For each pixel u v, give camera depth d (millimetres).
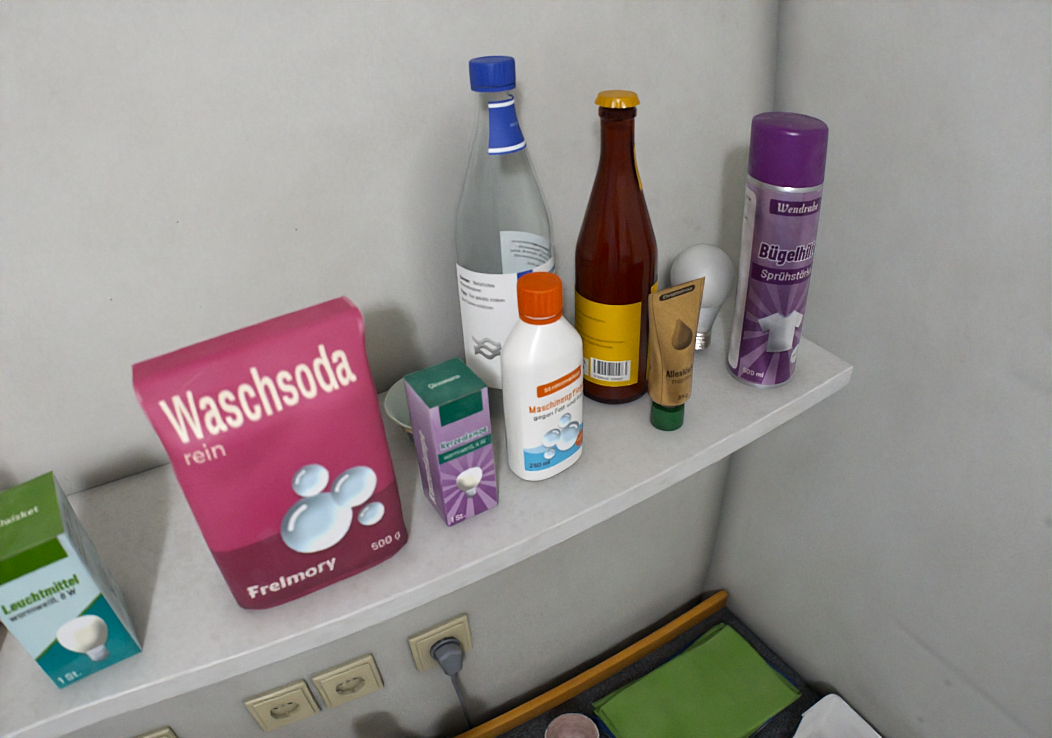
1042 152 467
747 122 722
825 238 723
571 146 619
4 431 447
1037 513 539
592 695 945
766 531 943
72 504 484
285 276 530
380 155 531
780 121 504
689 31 634
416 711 863
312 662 719
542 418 481
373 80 504
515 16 540
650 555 981
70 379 465
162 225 464
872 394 715
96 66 395
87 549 355
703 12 633
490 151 487
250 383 360
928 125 565
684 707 869
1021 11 444
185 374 346
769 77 713
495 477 478
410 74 516
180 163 454
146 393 335
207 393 350
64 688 337
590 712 918
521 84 568
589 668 1050
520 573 837
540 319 457
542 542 471
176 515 481
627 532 920
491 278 514
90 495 495
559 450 503
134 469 521
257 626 394
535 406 474
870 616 779
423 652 795
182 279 487
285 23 452
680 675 921
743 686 888
